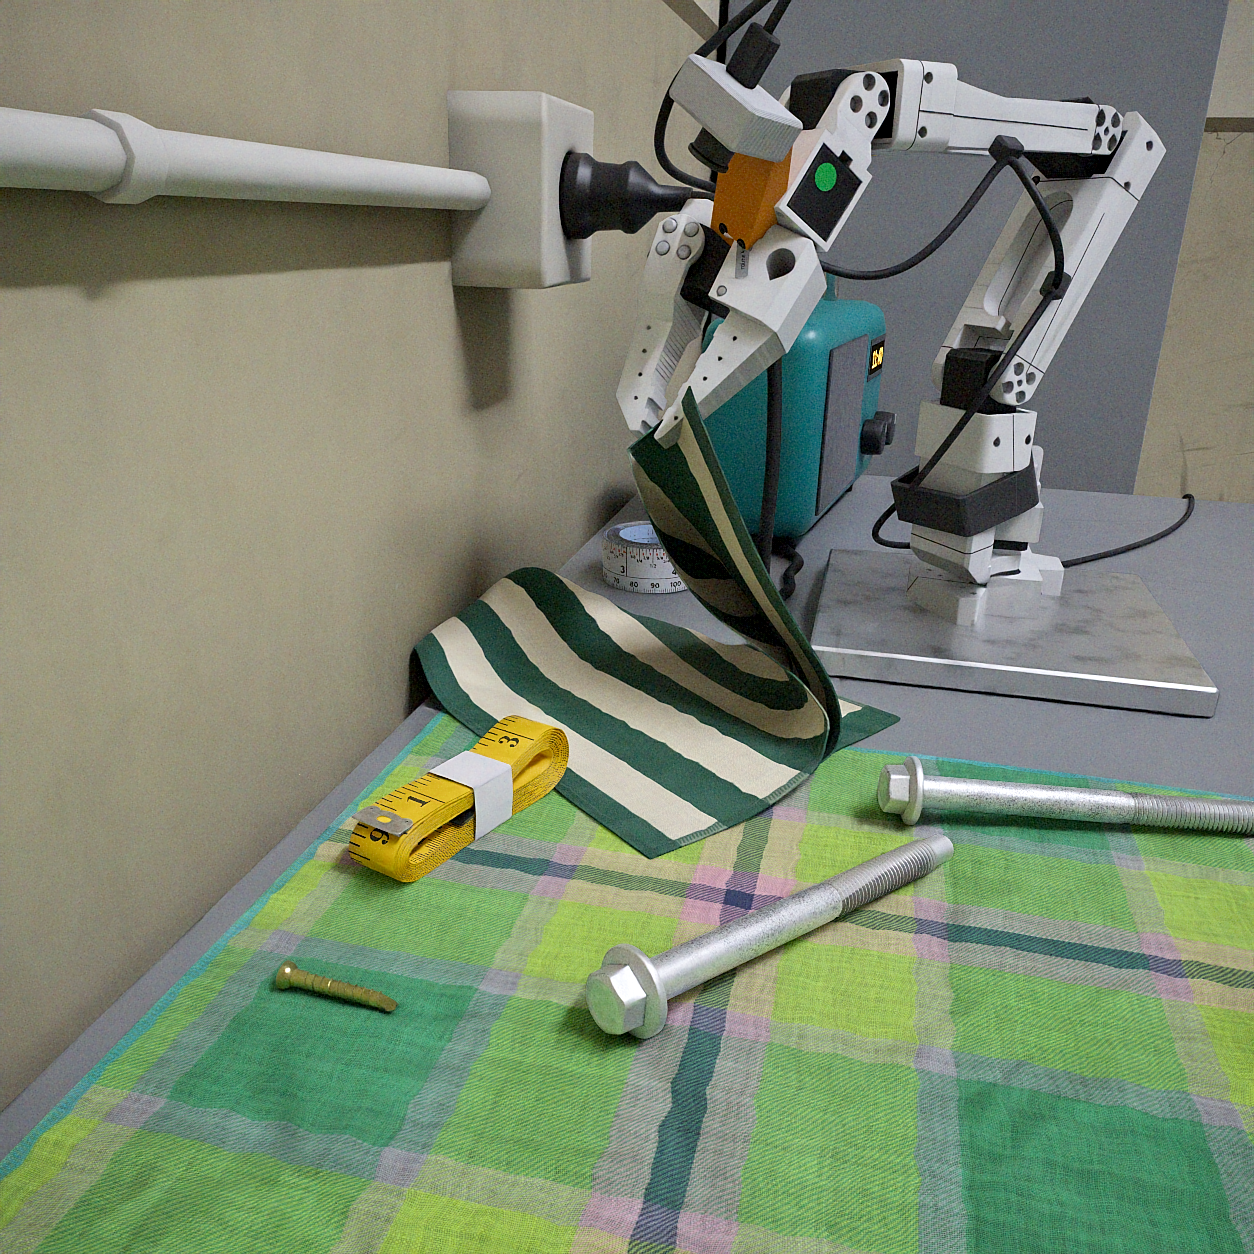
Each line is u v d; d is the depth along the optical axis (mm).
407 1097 281
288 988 316
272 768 408
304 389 401
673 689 513
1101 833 416
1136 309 1099
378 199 405
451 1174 259
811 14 1080
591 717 495
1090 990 329
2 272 262
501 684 524
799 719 479
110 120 268
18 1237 241
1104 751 484
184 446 336
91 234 289
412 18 454
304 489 409
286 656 409
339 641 449
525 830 405
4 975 287
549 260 513
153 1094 280
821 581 705
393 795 380
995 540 593
